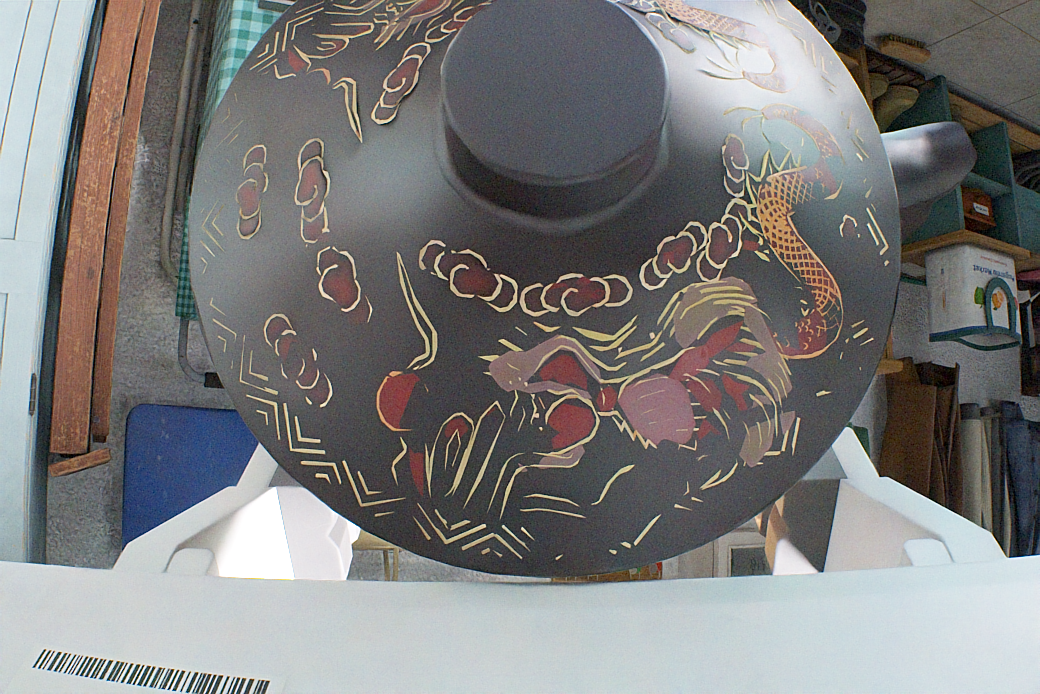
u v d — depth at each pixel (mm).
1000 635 82
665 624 88
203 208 102
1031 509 2609
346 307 92
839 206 99
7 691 78
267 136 101
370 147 90
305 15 108
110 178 1231
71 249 1195
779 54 103
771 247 92
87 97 1597
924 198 140
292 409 96
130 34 1261
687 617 88
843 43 1976
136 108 1287
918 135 141
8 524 1066
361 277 90
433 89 88
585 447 91
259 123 103
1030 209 2418
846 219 99
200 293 101
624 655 84
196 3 1666
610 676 82
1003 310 2255
